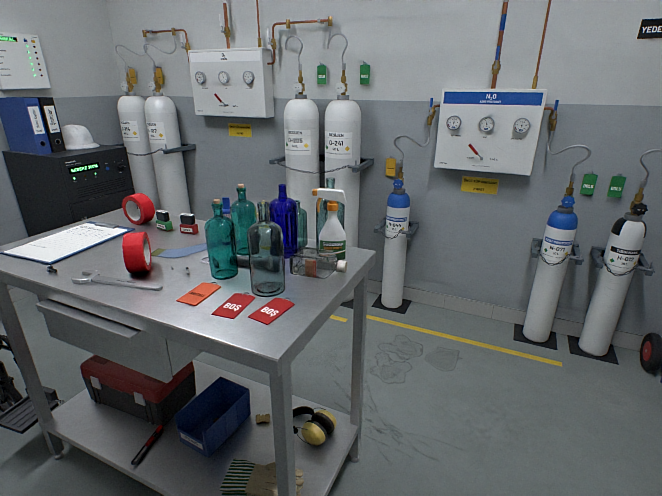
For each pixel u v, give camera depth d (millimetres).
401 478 1525
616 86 1882
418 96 2273
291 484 990
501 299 2480
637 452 1630
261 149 2848
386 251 2519
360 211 2684
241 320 915
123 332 957
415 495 1462
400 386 1983
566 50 1915
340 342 2316
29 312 2619
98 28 2964
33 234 2693
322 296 1016
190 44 2796
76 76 2877
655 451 1635
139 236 1106
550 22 1904
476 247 2433
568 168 2082
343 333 2399
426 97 2257
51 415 1537
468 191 2336
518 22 1957
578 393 1938
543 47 1949
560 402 1884
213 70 2663
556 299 2190
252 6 2507
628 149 1946
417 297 2719
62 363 2147
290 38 2474
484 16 2007
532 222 2248
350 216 2488
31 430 1736
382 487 1491
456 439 1690
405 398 1908
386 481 1513
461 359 2174
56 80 2760
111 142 3208
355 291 1296
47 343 2310
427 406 1861
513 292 2433
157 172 3011
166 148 2851
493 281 2462
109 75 3101
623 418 1794
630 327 2221
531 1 1907
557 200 2155
